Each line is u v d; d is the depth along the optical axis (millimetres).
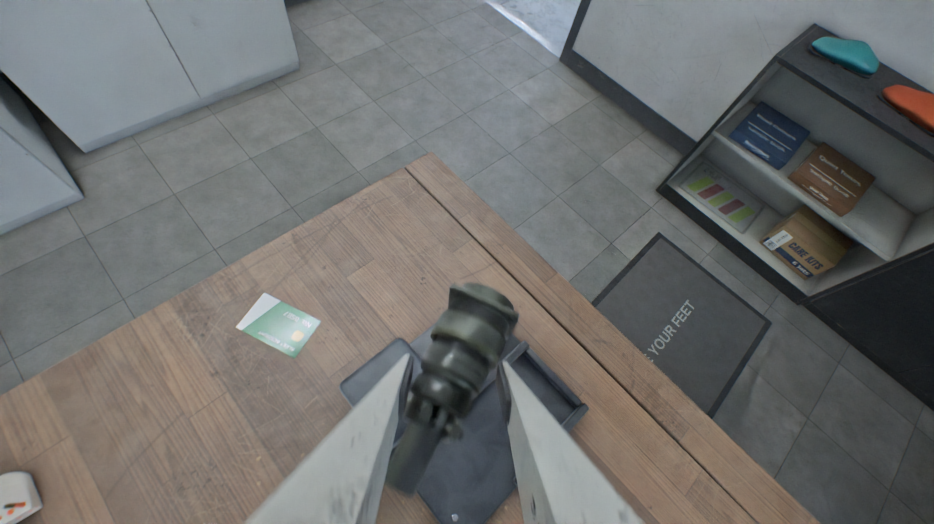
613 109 2187
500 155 1921
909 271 1372
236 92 1881
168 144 1702
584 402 499
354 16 2269
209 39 1623
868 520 1362
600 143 2049
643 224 1838
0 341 1272
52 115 1451
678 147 2082
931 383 1517
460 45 2272
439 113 1999
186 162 1672
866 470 1441
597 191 1895
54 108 1440
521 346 494
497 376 174
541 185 1867
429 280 549
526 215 1774
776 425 1476
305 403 457
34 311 1326
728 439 501
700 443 494
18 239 1430
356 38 2183
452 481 431
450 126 1967
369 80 2043
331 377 473
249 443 431
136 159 1647
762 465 1402
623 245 1767
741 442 1430
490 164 1886
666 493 462
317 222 568
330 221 571
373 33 2221
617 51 2043
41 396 426
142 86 1580
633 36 1942
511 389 148
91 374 442
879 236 1442
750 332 1639
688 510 457
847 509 1370
